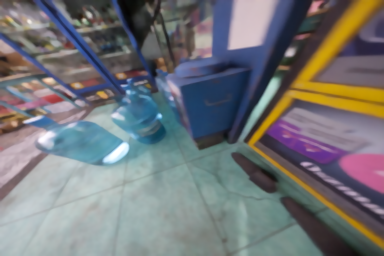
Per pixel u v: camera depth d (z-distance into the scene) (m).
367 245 0.281
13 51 1.364
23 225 0.464
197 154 0.623
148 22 1.579
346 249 0.273
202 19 0.480
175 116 1.058
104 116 1.390
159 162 0.622
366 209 0.244
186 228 0.368
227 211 0.387
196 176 0.514
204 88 0.293
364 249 0.277
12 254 0.389
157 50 1.881
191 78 0.303
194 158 0.603
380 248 0.274
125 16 1.465
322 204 0.360
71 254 0.363
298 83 0.241
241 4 0.249
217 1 0.302
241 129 0.502
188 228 0.367
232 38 0.313
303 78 0.229
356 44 0.162
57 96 1.676
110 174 0.610
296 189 0.407
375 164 0.201
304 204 0.367
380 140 0.183
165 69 1.788
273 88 1.217
